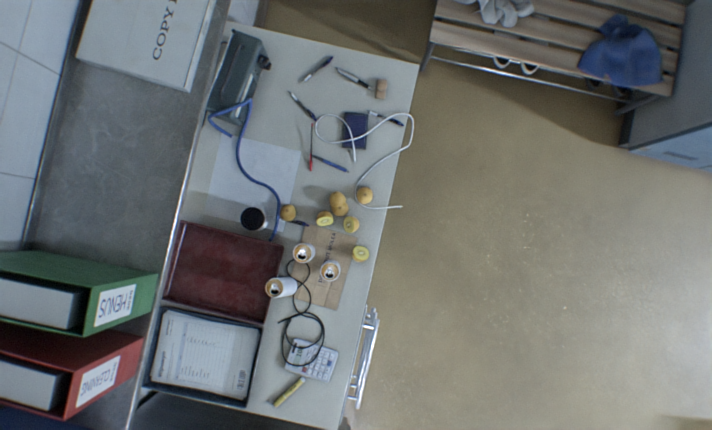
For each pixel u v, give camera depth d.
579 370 2.675
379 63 1.946
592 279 2.683
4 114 1.004
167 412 2.107
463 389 2.673
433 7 2.706
